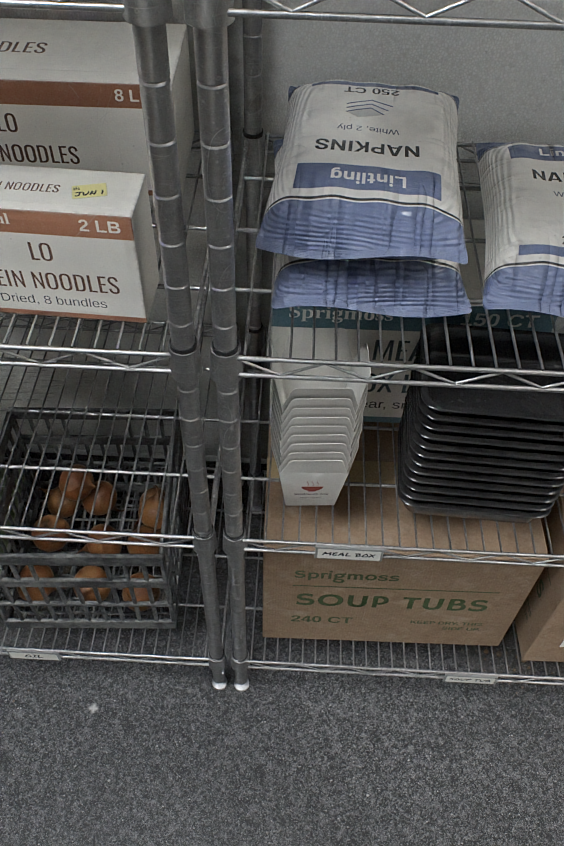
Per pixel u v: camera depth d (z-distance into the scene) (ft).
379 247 2.526
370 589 4.339
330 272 2.683
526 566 4.082
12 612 4.916
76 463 5.306
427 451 3.325
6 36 3.114
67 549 5.291
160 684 5.182
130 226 2.446
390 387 3.897
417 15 1.781
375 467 4.376
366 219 2.511
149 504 5.029
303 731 5.004
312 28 3.311
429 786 4.806
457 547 4.055
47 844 4.560
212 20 1.788
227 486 3.304
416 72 3.437
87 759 4.868
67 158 3.143
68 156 3.136
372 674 4.854
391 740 4.979
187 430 3.014
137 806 4.701
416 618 4.609
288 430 3.210
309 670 4.859
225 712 5.072
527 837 4.634
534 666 5.312
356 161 2.614
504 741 4.988
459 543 4.070
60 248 2.539
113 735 4.965
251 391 4.951
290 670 5.261
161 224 2.267
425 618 4.605
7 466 3.889
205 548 3.689
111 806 4.698
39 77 2.905
